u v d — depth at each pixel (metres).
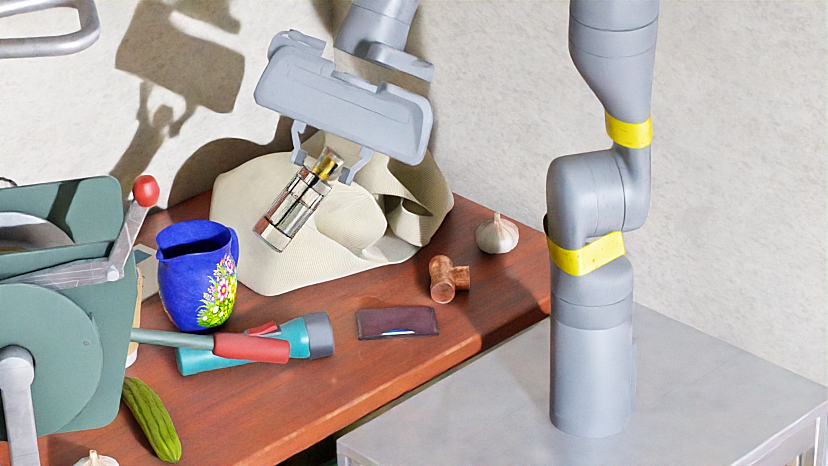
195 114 2.965
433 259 2.732
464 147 2.930
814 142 2.426
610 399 2.401
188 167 2.989
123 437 2.488
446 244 2.819
